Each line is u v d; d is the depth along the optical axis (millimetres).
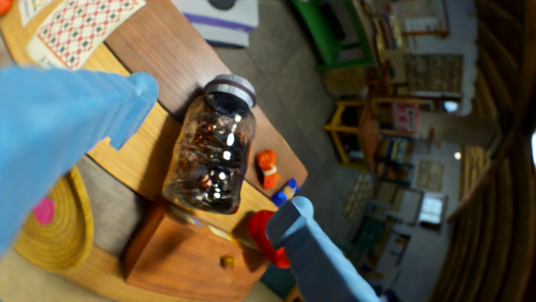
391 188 4537
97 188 193
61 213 135
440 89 2962
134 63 213
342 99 2276
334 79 1789
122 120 77
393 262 3131
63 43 112
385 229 3891
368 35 1082
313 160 1961
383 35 1178
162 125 265
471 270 867
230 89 250
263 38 1292
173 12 233
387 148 1908
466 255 1262
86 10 121
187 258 229
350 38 2411
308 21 1345
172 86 266
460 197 2577
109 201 208
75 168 143
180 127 287
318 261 88
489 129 881
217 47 1058
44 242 93
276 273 936
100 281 170
